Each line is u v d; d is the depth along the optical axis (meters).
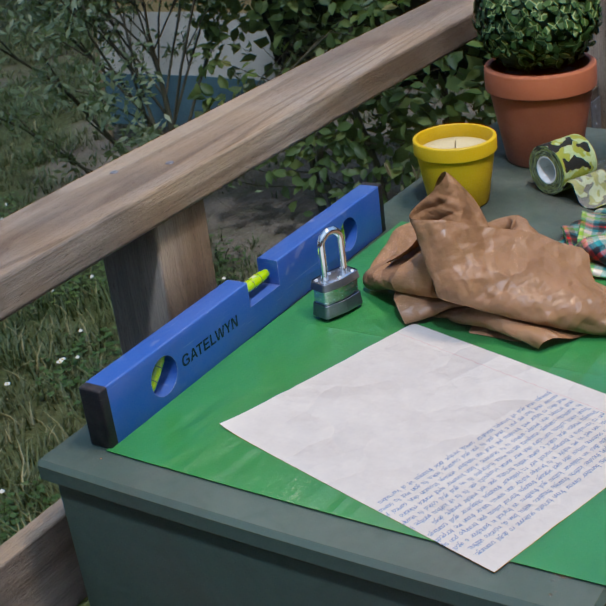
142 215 0.968
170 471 0.887
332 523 0.805
